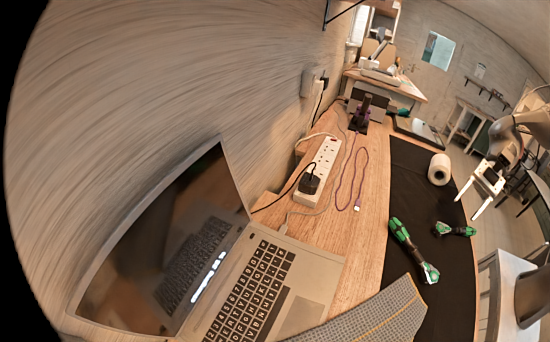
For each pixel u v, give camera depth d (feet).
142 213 0.387
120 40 0.199
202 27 0.458
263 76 1.025
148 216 0.411
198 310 0.624
